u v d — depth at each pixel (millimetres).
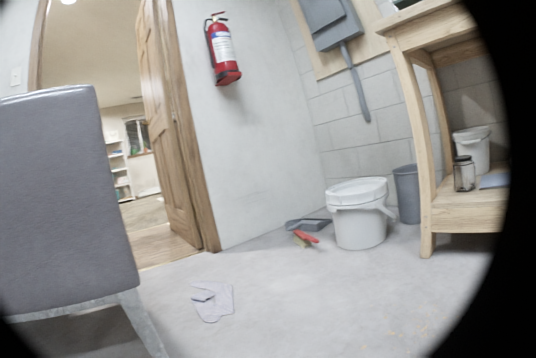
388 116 1271
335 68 1517
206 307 796
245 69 1611
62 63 2945
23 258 310
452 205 559
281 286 855
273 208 1606
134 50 3442
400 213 1054
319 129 1796
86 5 1971
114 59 3506
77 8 1947
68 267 363
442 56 824
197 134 1414
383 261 780
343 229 999
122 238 436
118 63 3697
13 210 314
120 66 3835
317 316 608
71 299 353
